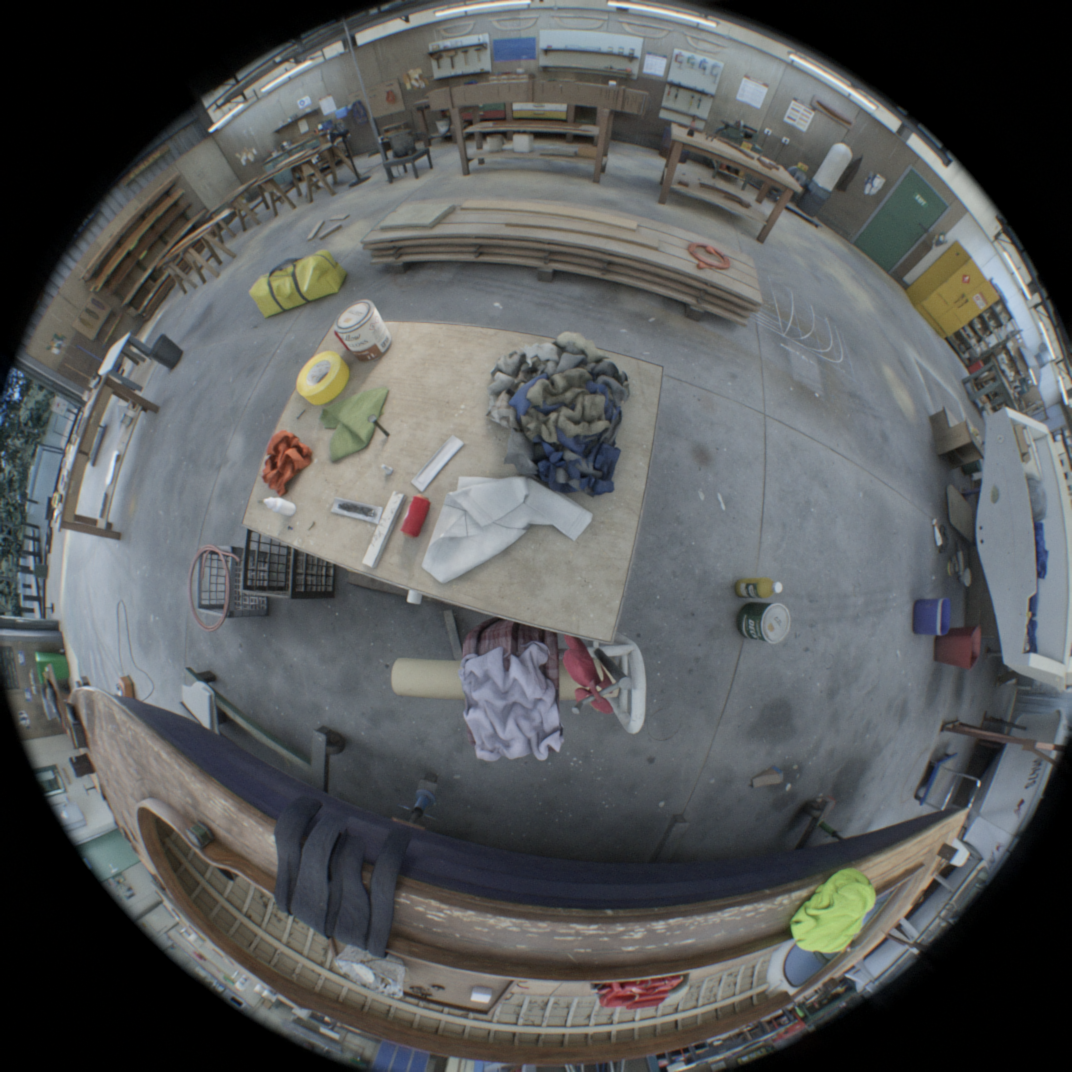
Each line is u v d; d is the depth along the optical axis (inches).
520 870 20.24
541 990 21.68
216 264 74.18
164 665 46.47
